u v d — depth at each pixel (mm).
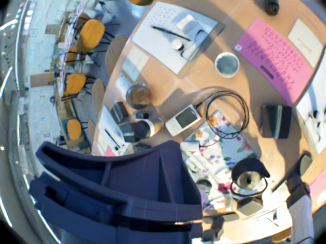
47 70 4314
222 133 320
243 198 299
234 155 308
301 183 122
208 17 256
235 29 229
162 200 57
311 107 137
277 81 201
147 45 396
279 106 192
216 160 344
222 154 330
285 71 178
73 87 1036
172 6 300
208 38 278
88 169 51
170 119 380
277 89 206
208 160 360
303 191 85
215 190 361
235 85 276
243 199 299
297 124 179
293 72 162
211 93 319
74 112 3428
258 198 258
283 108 184
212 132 337
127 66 479
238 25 219
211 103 325
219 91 297
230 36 245
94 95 1244
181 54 331
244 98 269
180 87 368
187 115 341
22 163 1247
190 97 357
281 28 140
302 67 136
